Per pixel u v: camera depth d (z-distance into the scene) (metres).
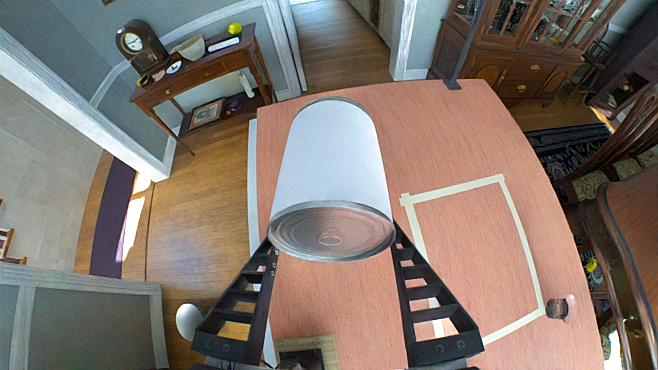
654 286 0.239
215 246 1.299
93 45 0.725
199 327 0.094
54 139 1.261
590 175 0.726
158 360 0.920
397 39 1.362
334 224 0.122
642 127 0.438
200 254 1.286
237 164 1.530
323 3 2.734
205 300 1.161
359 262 0.490
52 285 0.467
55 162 1.281
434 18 1.149
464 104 0.647
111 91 0.946
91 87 0.776
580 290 0.352
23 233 0.875
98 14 0.596
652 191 0.348
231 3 0.894
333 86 1.751
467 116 0.625
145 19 0.768
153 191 1.566
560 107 1.481
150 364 0.853
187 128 1.407
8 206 0.766
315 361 0.371
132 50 0.818
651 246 0.285
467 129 0.604
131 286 0.953
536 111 1.477
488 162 0.551
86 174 1.710
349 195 0.106
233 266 1.237
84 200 1.650
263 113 0.712
